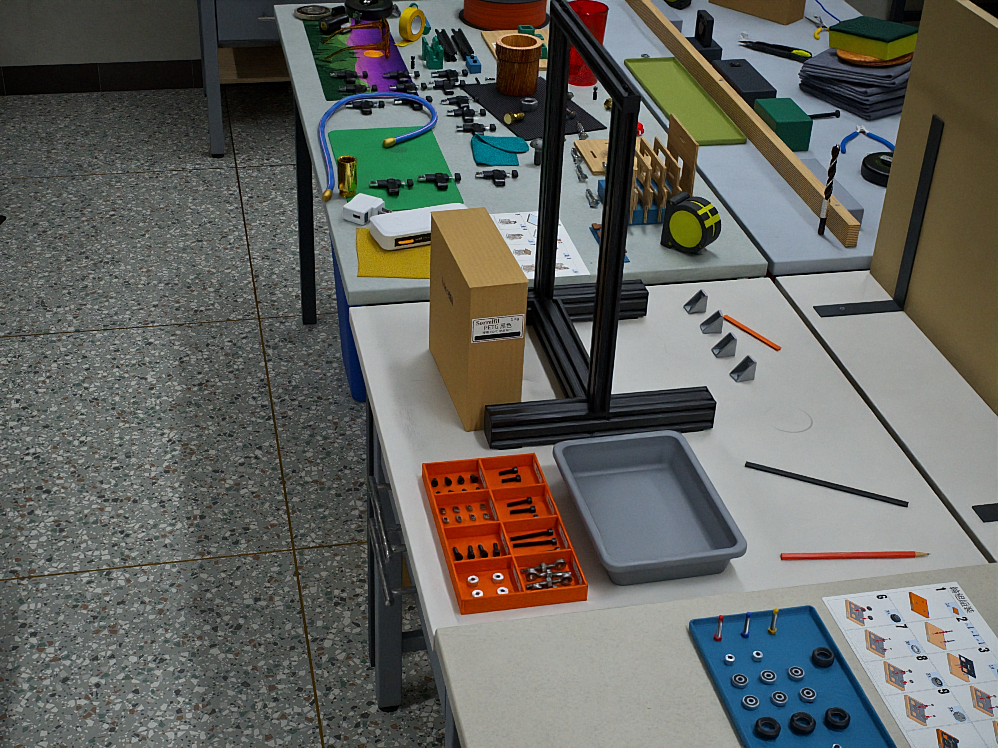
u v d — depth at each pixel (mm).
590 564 1619
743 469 1786
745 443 1834
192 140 4431
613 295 1719
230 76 4435
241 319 3531
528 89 2739
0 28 4554
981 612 1547
